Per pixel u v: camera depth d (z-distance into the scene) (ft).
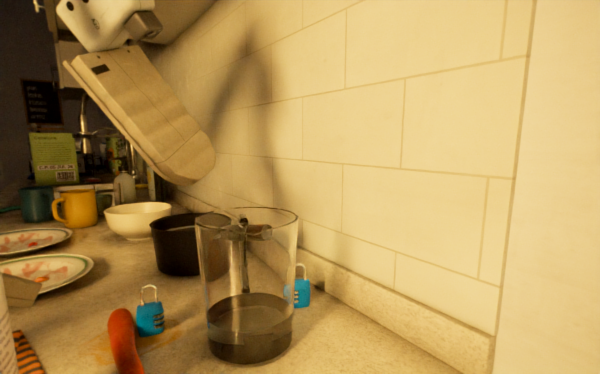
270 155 2.103
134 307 1.566
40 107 12.631
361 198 1.468
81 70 1.078
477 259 1.062
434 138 1.144
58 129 12.849
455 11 1.040
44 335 1.343
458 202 1.096
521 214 0.967
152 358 1.201
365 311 1.482
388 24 1.255
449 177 1.113
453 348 1.137
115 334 1.218
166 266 1.912
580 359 0.885
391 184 1.321
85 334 1.349
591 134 0.819
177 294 1.696
